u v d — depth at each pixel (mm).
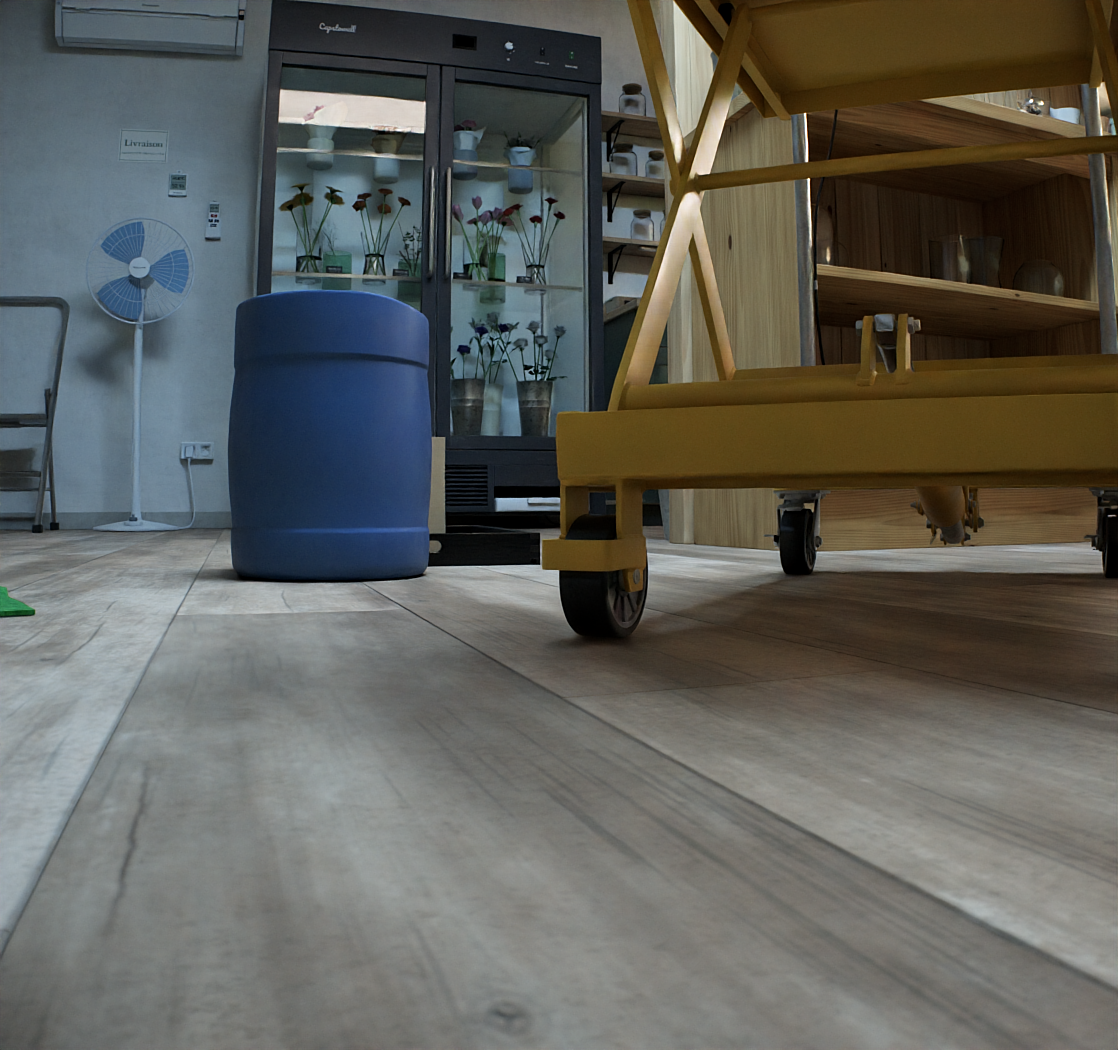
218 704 431
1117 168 2092
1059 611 762
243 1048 147
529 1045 152
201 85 4017
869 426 570
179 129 3988
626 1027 158
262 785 305
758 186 1927
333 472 1144
